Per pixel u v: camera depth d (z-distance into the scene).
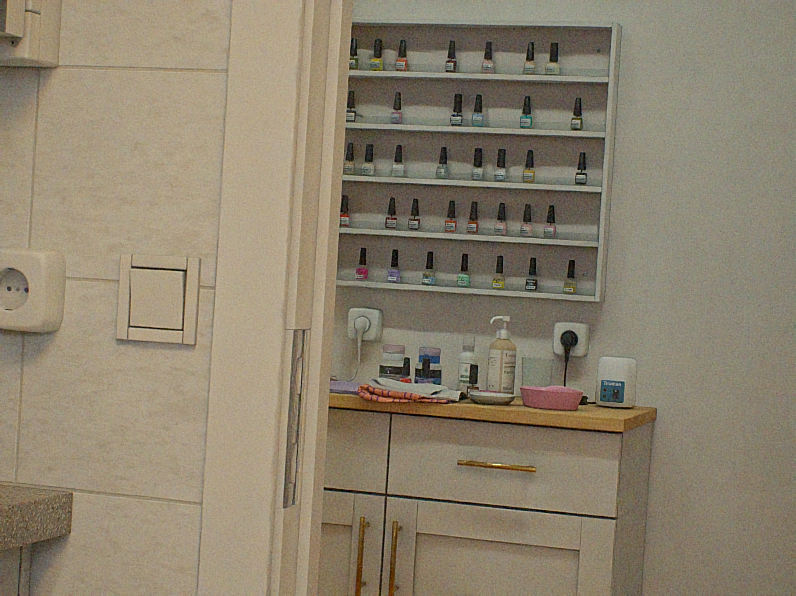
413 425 3.812
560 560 3.721
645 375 4.055
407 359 4.040
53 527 1.674
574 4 4.105
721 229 4.002
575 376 4.104
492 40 4.159
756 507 3.978
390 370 4.115
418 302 4.221
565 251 4.106
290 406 1.646
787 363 3.957
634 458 3.838
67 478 1.713
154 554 1.685
